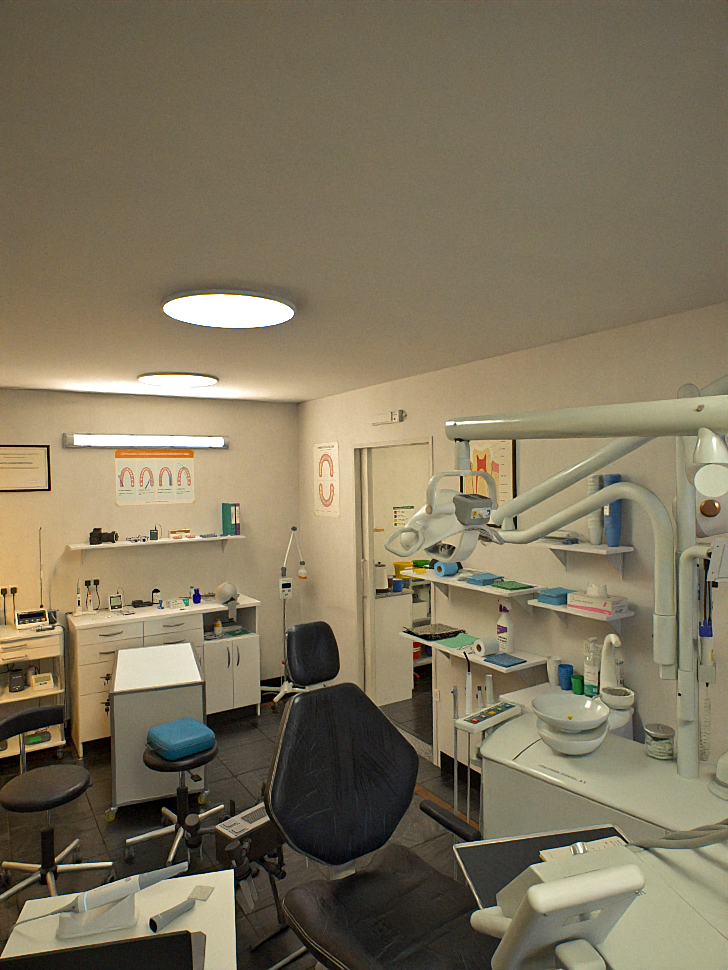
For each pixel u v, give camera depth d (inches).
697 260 75.16
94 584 181.19
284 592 200.40
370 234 65.23
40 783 107.64
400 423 165.30
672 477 101.80
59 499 177.28
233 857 94.28
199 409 198.38
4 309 91.30
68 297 85.85
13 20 34.02
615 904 30.82
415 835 125.80
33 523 173.86
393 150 48.39
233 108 42.50
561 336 116.19
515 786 81.35
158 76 38.98
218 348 121.59
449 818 85.72
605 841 58.74
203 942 54.03
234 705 185.58
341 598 193.99
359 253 70.77
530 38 36.15
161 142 46.65
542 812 78.47
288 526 215.04
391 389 168.40
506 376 132.48
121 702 133.32
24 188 53.61
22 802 102.38
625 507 109.23
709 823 65.82
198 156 48.77
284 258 71.97
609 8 33.91
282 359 134.22
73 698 171.65
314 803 80.81
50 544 176.14
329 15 34.06
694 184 55.07
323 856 79.29
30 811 102.18
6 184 52.83
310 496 209.91
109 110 42.48
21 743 113.81
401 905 75.60
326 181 53.30
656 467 104.12
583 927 31.74
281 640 213.93
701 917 35.46
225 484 203.06
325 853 79.34
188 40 35.82
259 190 54.75
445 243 68.15
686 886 38.38
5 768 158.27
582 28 35.41
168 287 82.14
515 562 131.62
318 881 81.85
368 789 85.52
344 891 79.80
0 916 104.51
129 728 133.92
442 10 33.84
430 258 72.82
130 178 52.15
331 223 62.20
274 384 170.54
